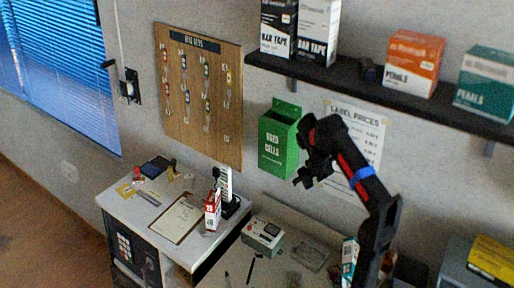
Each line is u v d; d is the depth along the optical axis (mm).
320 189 1430
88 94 2306
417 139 1143
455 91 915
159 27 1646
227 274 1341
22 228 2940
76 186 2797
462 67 888
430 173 1153
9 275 2590
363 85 1016
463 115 888
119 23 1834
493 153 1029
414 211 1227
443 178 1135
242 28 1399
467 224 1137
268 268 1380
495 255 1003
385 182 1256
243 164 1636
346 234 1427
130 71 1903
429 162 1144
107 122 2284
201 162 1810
